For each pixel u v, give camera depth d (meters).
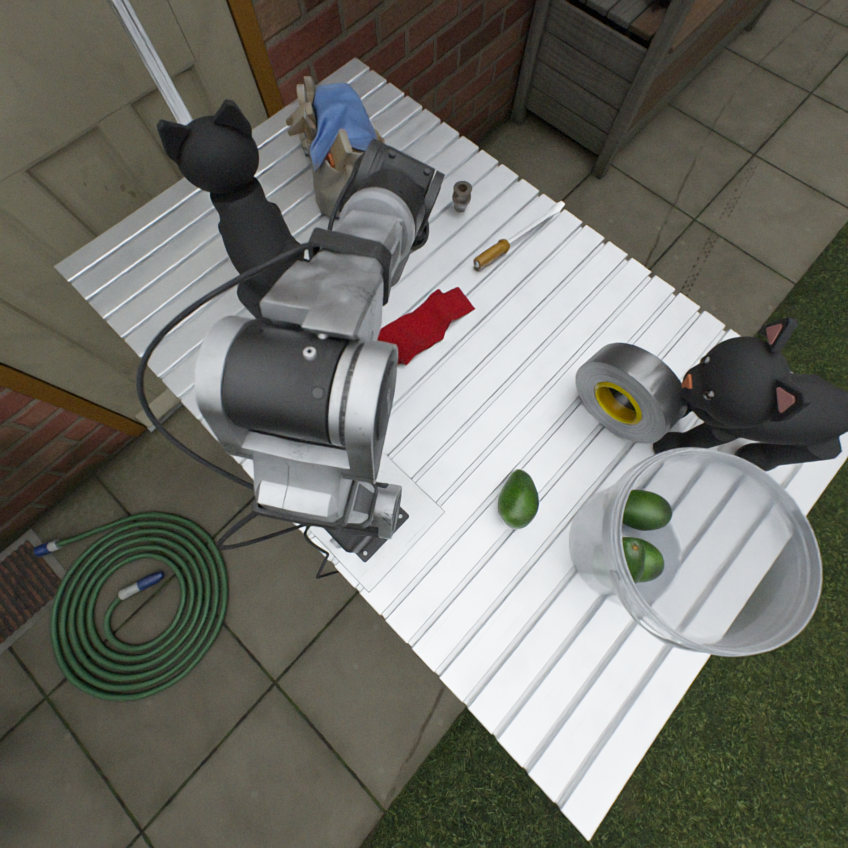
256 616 1.285
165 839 1.132
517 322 0.722
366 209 0.313
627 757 0.543
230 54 0.883
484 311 0.727
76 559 1.327
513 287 0.741
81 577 1.312
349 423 0.206
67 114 0.758
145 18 0.752
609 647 0.579
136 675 1.224
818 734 1.214
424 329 0.712
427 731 1.202
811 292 1.629
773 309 1.606
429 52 1.280
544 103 1.726
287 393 0.207
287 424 0.215
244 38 0.878
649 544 0.567
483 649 0.577
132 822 1.142
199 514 1.370
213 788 1.162
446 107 1.509
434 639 0.580
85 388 1.162
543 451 0.657
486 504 0.645
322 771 1.174
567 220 0.784
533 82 1.696
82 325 1.038
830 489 1.412
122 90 0.791
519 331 0.717
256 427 0.224
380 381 0.203
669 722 1.215
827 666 1.262
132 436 1.429
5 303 0.887
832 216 1.730
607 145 1.650
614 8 1.402
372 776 1.171
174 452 1.428
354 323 0.216
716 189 1.768
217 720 1.206
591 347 0.709
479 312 0.726
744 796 1.170
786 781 1.182
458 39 1.335
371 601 0.593
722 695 1.236
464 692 0.562
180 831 1.136
